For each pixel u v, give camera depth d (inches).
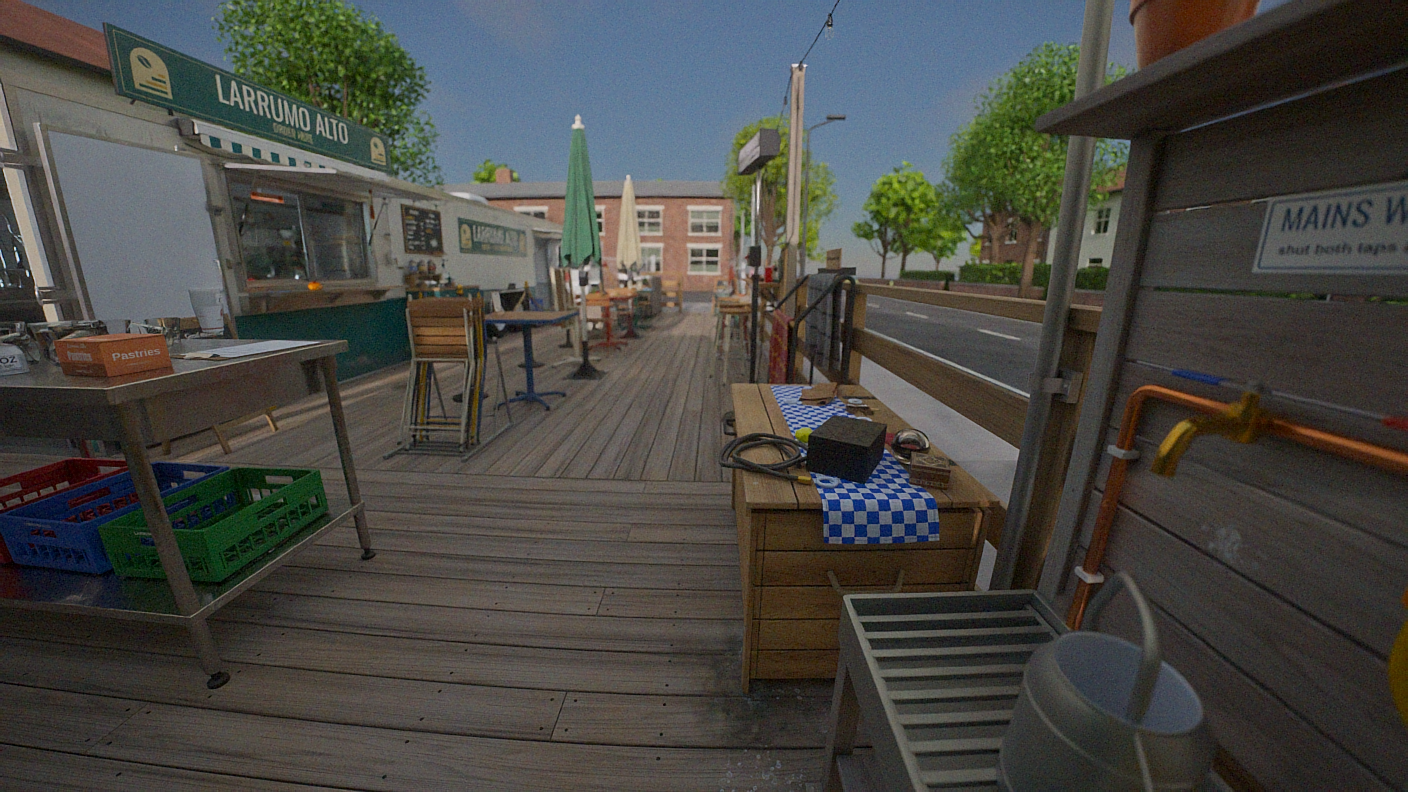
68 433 38.92
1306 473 16.70
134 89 98.48
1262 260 18.41
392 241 196.18
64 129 82.80
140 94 99.81
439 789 35.05
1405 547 13.89
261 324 135.04
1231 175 19.63
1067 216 30.14
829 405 68.48
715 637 53.55
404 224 202.43
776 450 51.04
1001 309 40.54
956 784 19.87
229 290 124.36
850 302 84.22
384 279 192.19
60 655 43.86
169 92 106.08
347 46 408.20
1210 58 15.29
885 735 22.68
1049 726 16.52
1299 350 17.06
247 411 48.27
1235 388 17.86
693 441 118.03
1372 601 14.44
